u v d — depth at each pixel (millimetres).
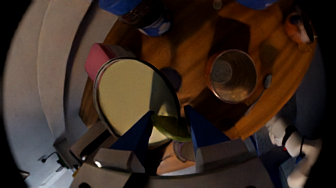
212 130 55
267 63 163
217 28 182
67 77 238
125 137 63
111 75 102
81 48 215
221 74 215
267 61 161
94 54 161
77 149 203
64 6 57
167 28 192
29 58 61
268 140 356
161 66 251
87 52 251
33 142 139
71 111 387
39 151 189
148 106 100
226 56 187
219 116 249
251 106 209
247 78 156
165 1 187
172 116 95
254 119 219
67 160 372
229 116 241
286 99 160
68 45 134
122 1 71
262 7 96
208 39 198
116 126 126
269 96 185
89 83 352
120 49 210
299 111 624
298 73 114
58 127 272
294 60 112
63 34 102
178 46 223
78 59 236
